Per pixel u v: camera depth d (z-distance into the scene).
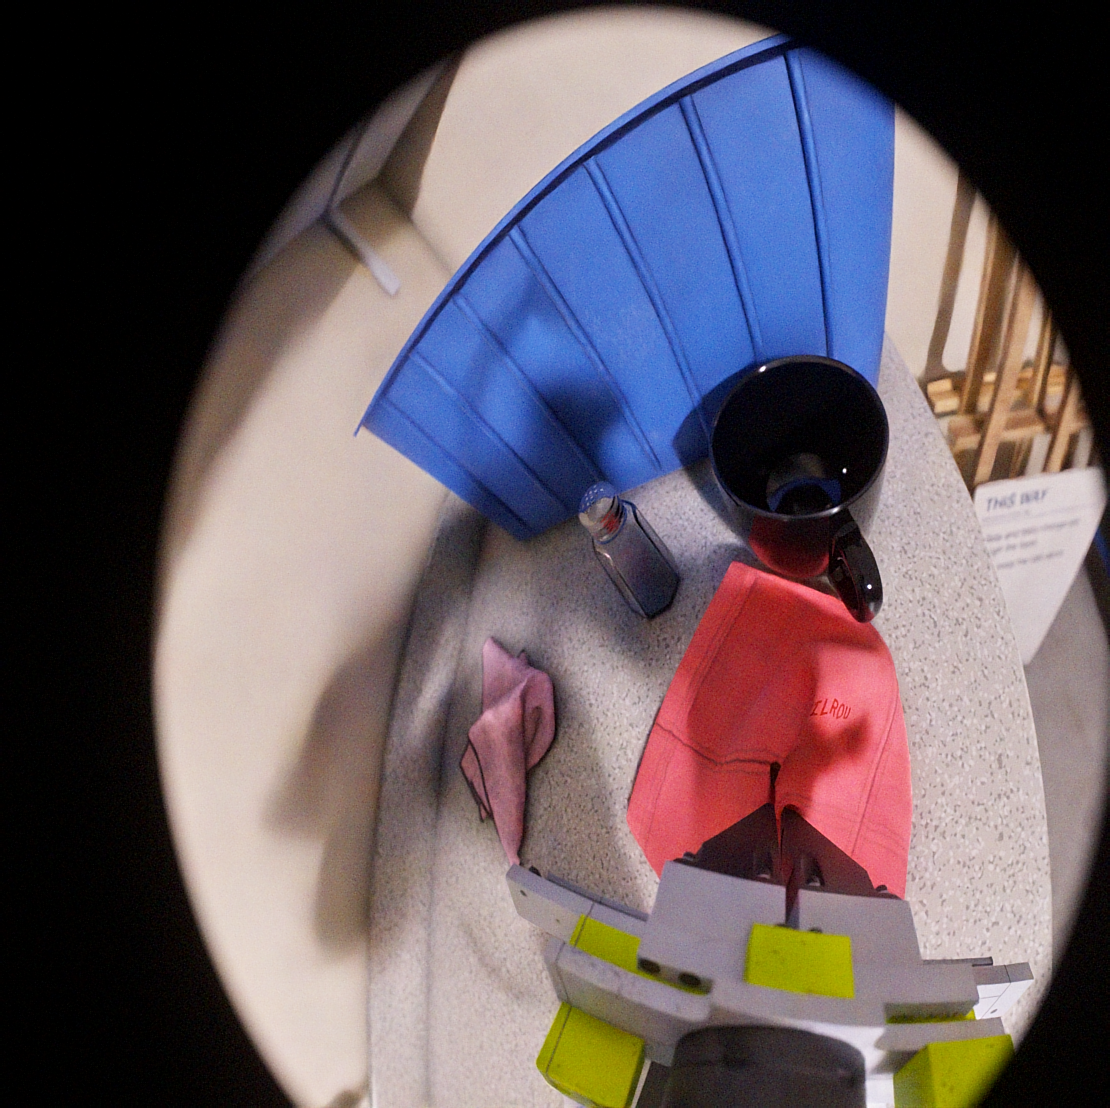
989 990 0.055
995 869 0.119
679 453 0.312
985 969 0.059
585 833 0.270
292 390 0.238
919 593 0.189
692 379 0.242
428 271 0.410
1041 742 0.568
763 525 0.184
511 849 0.285
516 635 0.387
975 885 0.124
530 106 0.267
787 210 0.134
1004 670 0.144
